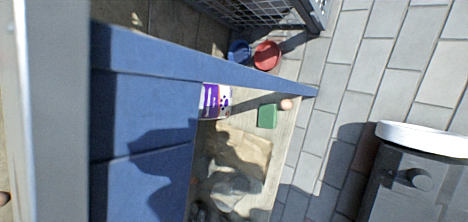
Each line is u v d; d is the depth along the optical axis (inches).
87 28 4.39
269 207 28.19
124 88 6.11
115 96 5.95
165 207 8.98
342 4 26.72
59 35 4.03
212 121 33.21
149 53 6.26
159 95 7.21
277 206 35.18
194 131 9.36
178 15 28.71
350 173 27.42
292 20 29.60
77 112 4.66
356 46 25.95
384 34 24.03
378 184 19.52
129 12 23.38
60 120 4.44
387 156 18.91
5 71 7.60
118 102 6.08
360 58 25.76
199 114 28.04
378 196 19.49
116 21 22.54
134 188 7.29
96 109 5.63
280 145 26.41
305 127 31.04
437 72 21.39
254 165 28.37
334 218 29.17
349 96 26.85
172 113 7.95
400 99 23.49
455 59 20.49
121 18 22.87
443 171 15.93
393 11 23.35
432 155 18.15
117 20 22.59
